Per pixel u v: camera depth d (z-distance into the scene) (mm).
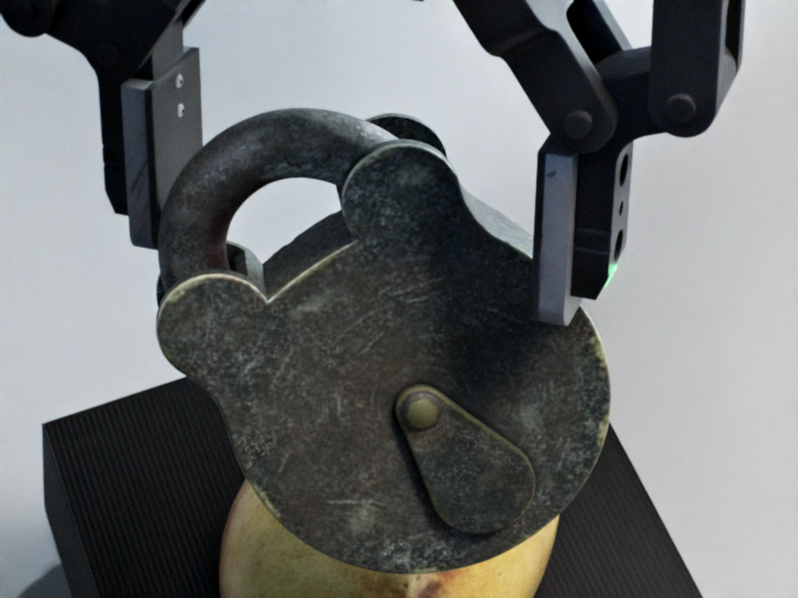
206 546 567
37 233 719
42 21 390
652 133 365
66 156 733
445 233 399
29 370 694
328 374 407
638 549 556
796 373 694
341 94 745
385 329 405
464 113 741
